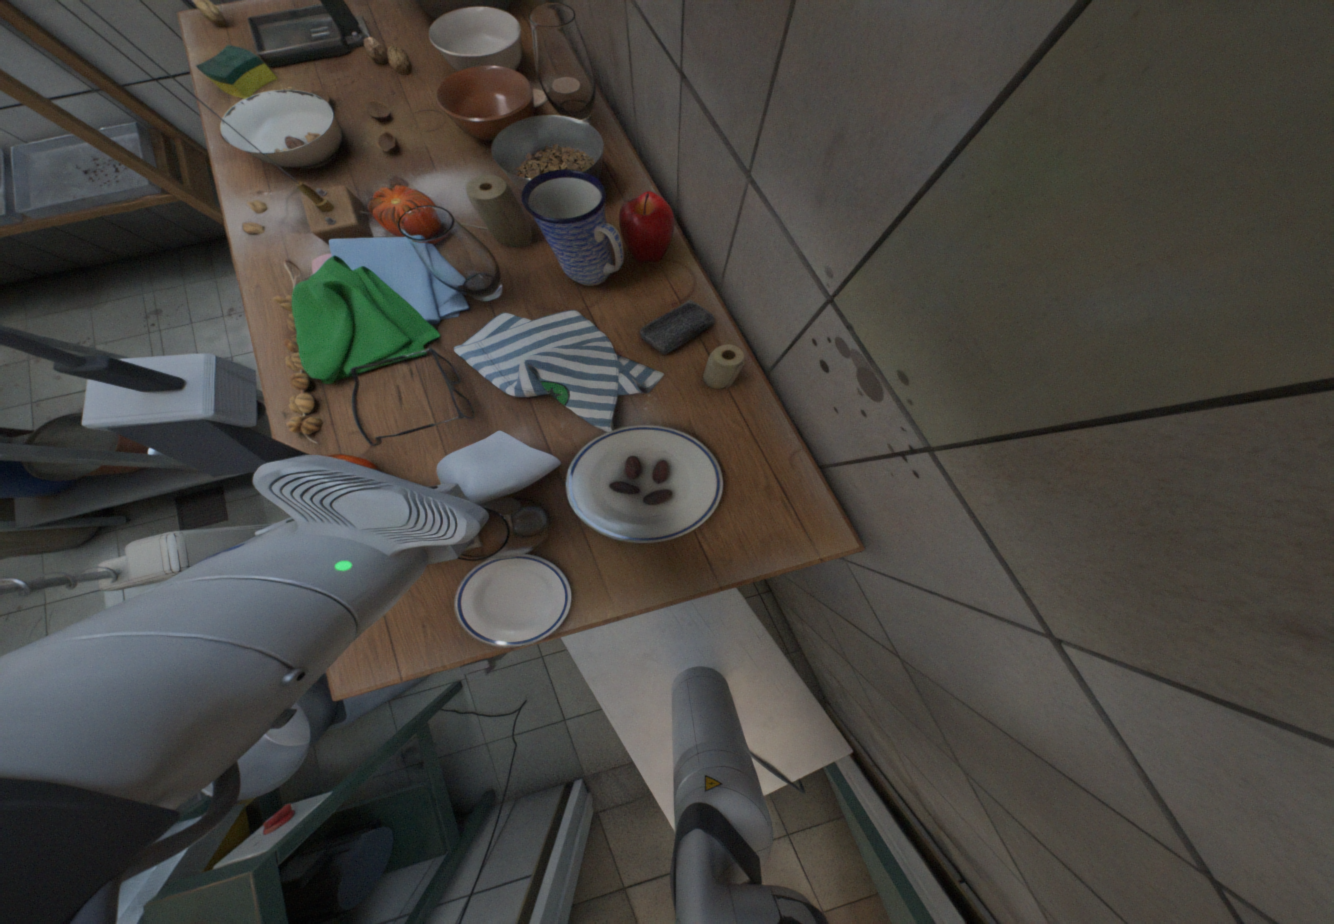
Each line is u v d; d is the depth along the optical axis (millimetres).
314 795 1030
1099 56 106
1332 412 96
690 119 337
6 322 1384
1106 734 206
